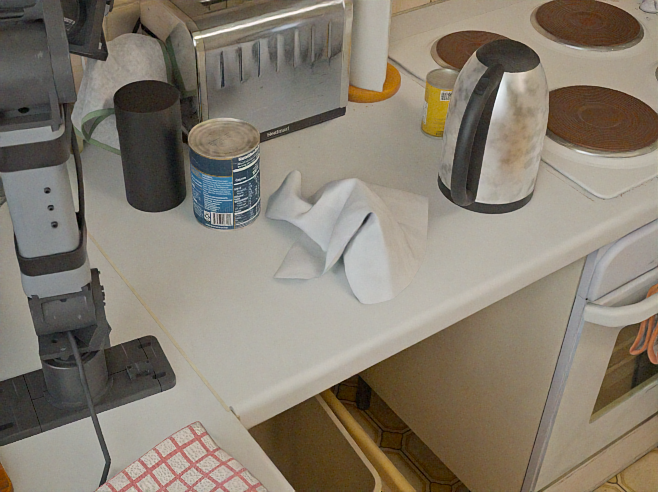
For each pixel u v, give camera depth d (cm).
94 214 117.4
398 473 169.5
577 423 156.0
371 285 106.3
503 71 109.9
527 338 146.1
